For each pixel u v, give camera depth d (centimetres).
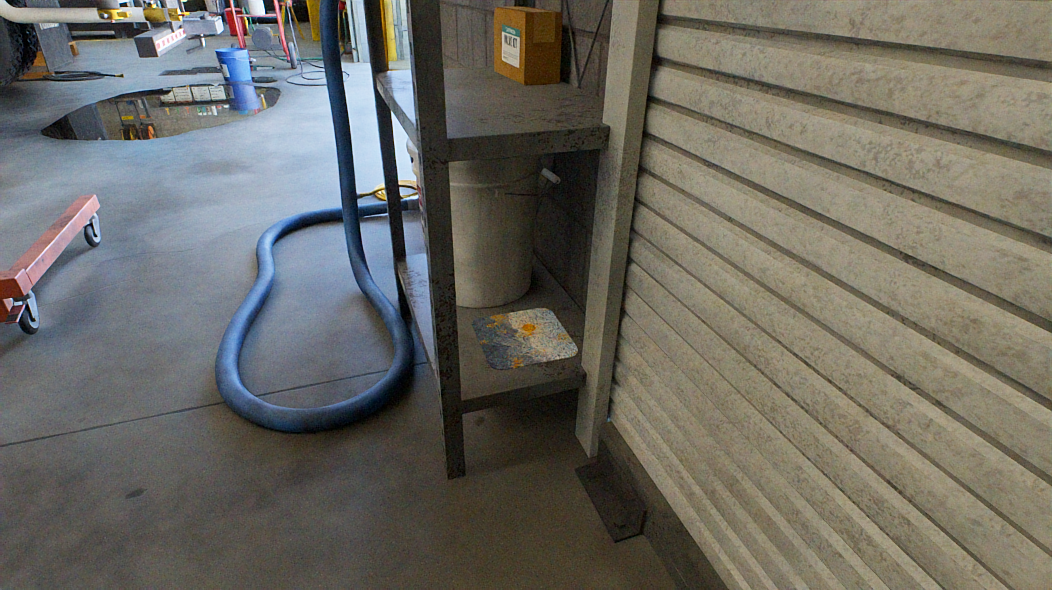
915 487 50.6
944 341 47.4
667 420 93.3
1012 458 43.6
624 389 105.5
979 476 45.0
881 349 51.8
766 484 70.3
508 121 88.1
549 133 83.5
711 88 68.7
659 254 87.5
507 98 104.3
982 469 44.8
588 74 112.2
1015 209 39.8
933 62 44.6
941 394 47.1
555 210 141.2
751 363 71.3
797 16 54.9
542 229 152.6
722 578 83.6
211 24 390.7
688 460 87.3
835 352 57.1
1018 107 38.6
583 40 112.0
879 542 55.8
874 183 51.1
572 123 87.5
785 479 68.8
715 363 76.7
